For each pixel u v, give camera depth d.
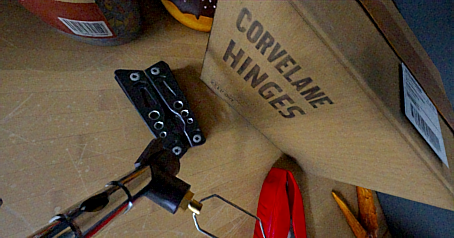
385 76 0.065
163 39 0.144
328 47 0.053
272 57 0.072
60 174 0.091
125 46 0.127
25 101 0.092
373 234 0.182
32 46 0.100
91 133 0.102
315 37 0.054
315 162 0.139
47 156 0.090
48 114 0.095
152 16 0.145
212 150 0.138
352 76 0.056
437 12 0.161
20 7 0.103
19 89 0.092
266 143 0.168
